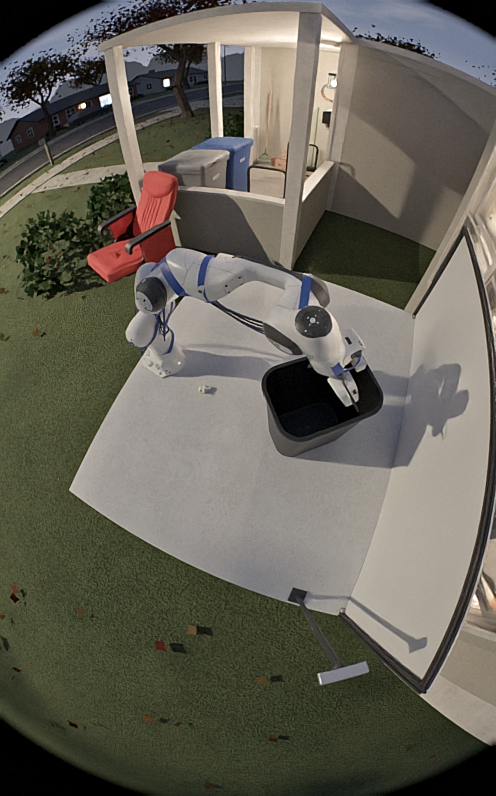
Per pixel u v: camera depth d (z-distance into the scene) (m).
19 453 1.780
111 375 2.128
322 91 2.550
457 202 2.351
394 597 0.620
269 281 0.640
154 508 1.037
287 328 0.553
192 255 0.619
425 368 1.140
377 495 1.084
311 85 1.032
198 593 1.472
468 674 0.553
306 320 0.515
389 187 2.646
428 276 1.860
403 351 1.404
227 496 1.076
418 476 0.859
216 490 1.084
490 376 0.584
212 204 2.231
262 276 0.630
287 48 1.932
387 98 1.625
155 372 1.296
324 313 0.511
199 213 2.367
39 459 1.779
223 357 1.351
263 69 2.404
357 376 0.975
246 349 1.374
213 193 2.116
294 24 0.745
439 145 1.853
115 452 1.130
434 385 0.989
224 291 0.647
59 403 2.001
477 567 0.379
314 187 2.232
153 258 2.214
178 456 1.138
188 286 0.628
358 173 2.652
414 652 0.386
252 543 0.997
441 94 1.273
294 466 1.137
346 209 3.188
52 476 1.733
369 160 2.437
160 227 2.035
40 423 1.912
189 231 2.616
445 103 1.350
